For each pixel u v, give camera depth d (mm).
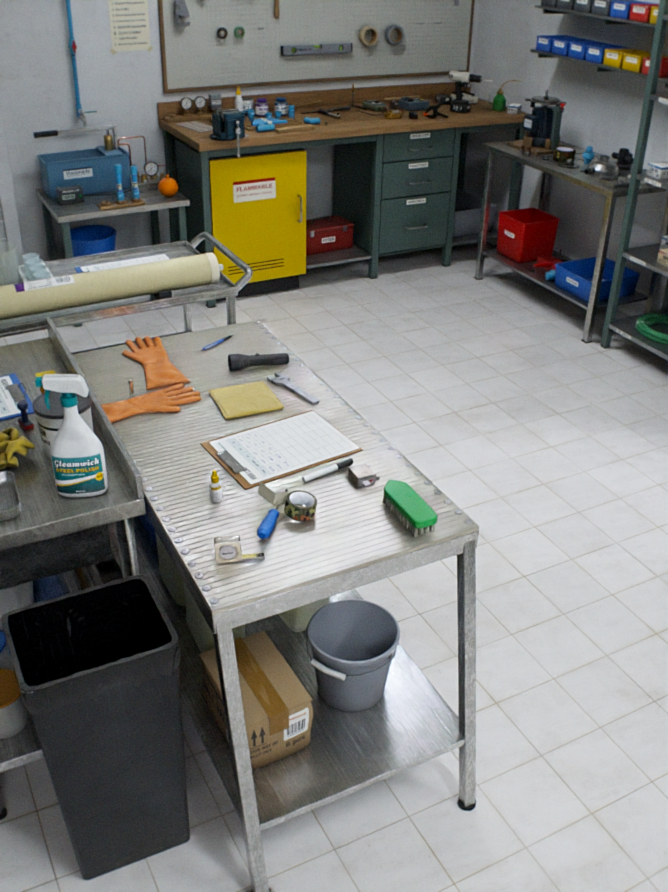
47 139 4601
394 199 5019
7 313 2503
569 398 4006
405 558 1811
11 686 2065
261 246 4789
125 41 4532
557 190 5131
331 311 4806
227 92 4920
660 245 4295
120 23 4476
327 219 5234
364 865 2029
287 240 4844
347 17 4993
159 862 2025
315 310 4814
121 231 5038
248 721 1915
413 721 2124
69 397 1708
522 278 5295
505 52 5236
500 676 2550
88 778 1794
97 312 2597
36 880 1973
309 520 1878
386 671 2112
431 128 4855
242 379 2422
